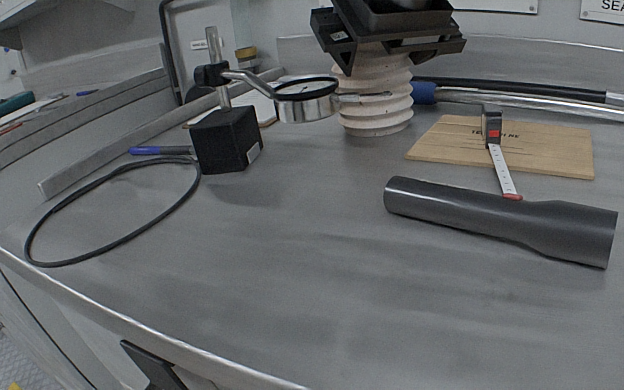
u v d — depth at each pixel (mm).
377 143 372
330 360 160
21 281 336
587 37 575
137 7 554
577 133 424
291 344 163
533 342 184
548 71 597
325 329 174
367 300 195
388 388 153
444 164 340
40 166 367
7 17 377
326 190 287
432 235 250
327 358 160
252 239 225
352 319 183
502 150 365
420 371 163
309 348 163
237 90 514
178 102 658
